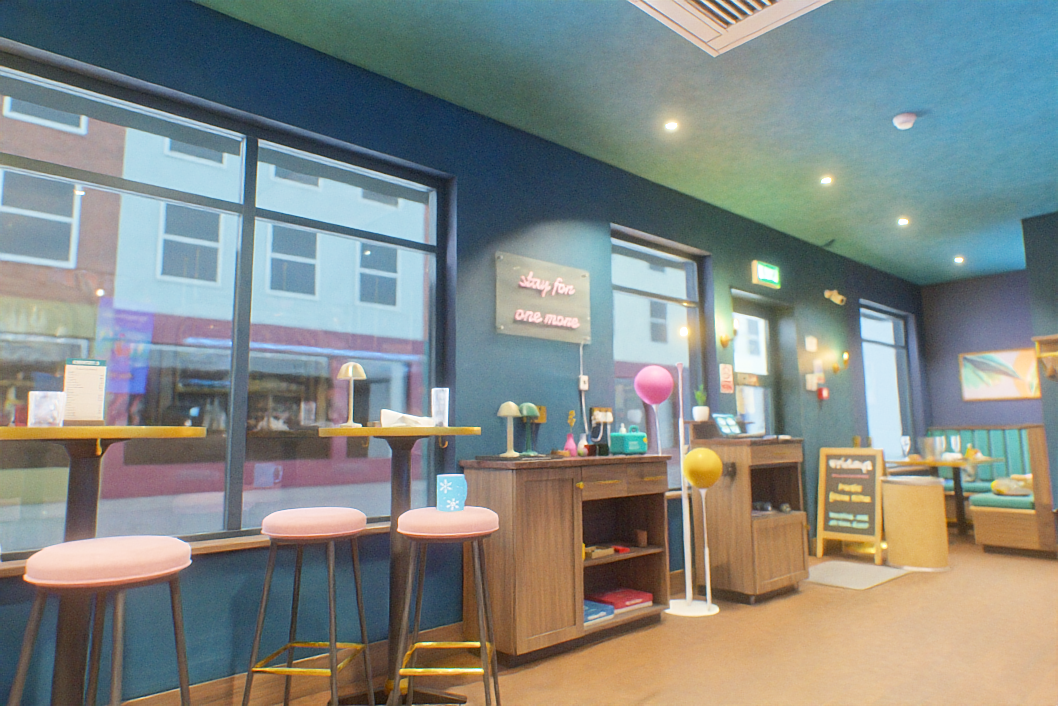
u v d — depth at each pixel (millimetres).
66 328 2398
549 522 3137
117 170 2560
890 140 4030
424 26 2863
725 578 4138
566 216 4020
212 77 2705
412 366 3345
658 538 3753
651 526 3795
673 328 4849
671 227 4736
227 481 2702
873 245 6297
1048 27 2915
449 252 3484
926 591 4327
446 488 2338
